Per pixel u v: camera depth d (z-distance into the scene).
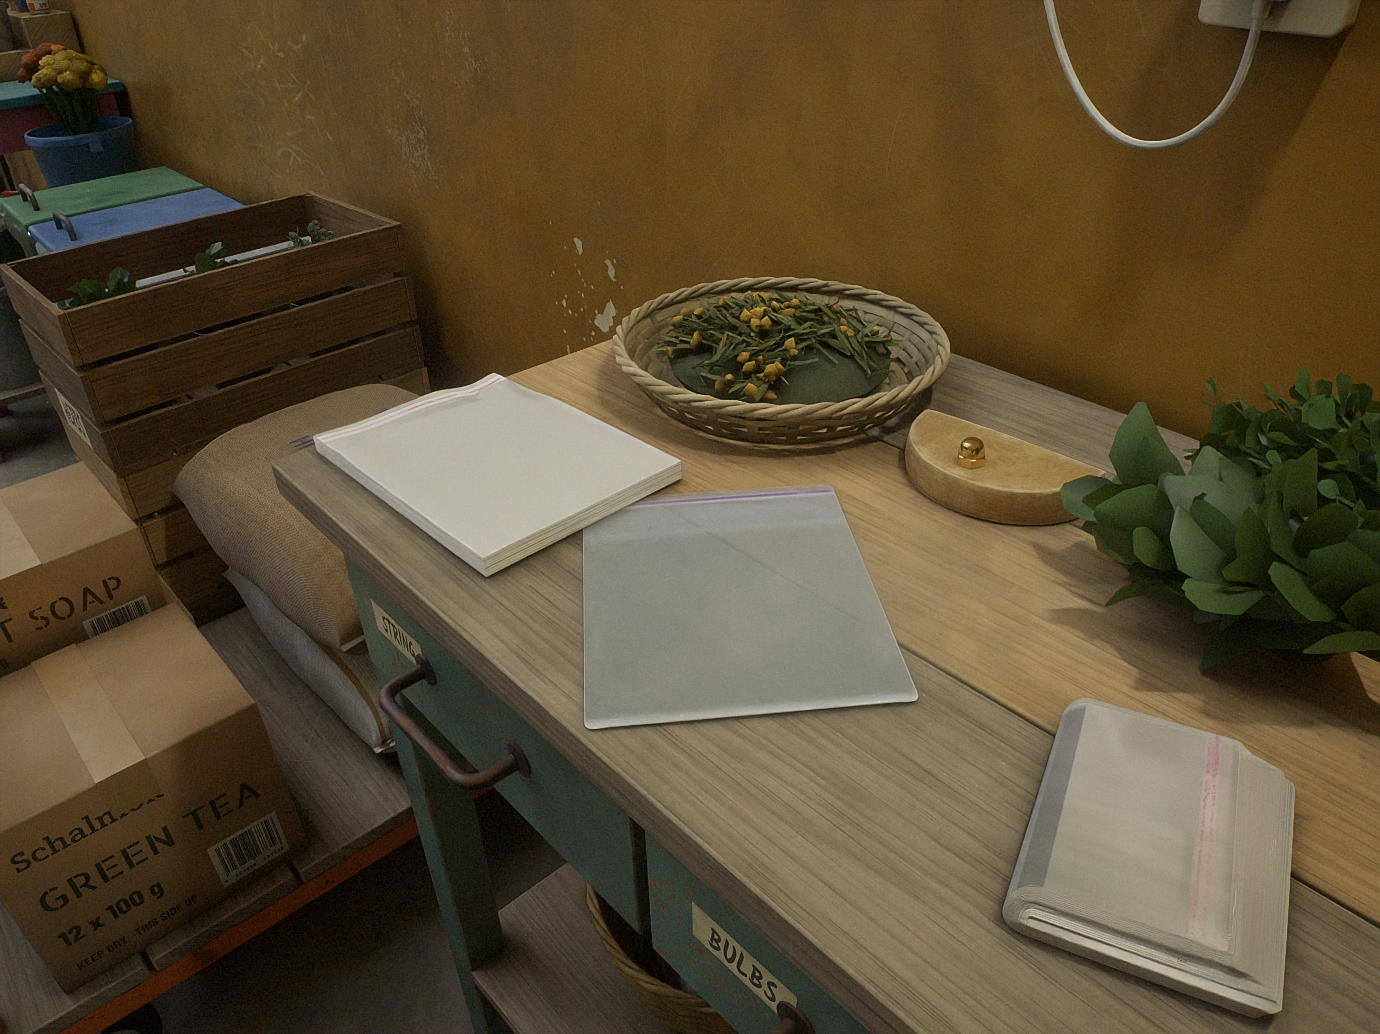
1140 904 0.368
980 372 0.812
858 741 0.467
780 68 0.883
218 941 1.063
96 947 0.977
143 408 1.307
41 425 2.504
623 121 1.070
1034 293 0.783
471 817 0.915
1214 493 0.480
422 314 1.632
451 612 0.554
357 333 1.497
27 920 0.911
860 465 0.686
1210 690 0.491
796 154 0.909
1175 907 0.367
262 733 1.023
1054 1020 0.349
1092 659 0.513
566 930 1.057
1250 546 0.457
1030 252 0.771
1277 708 0.479
